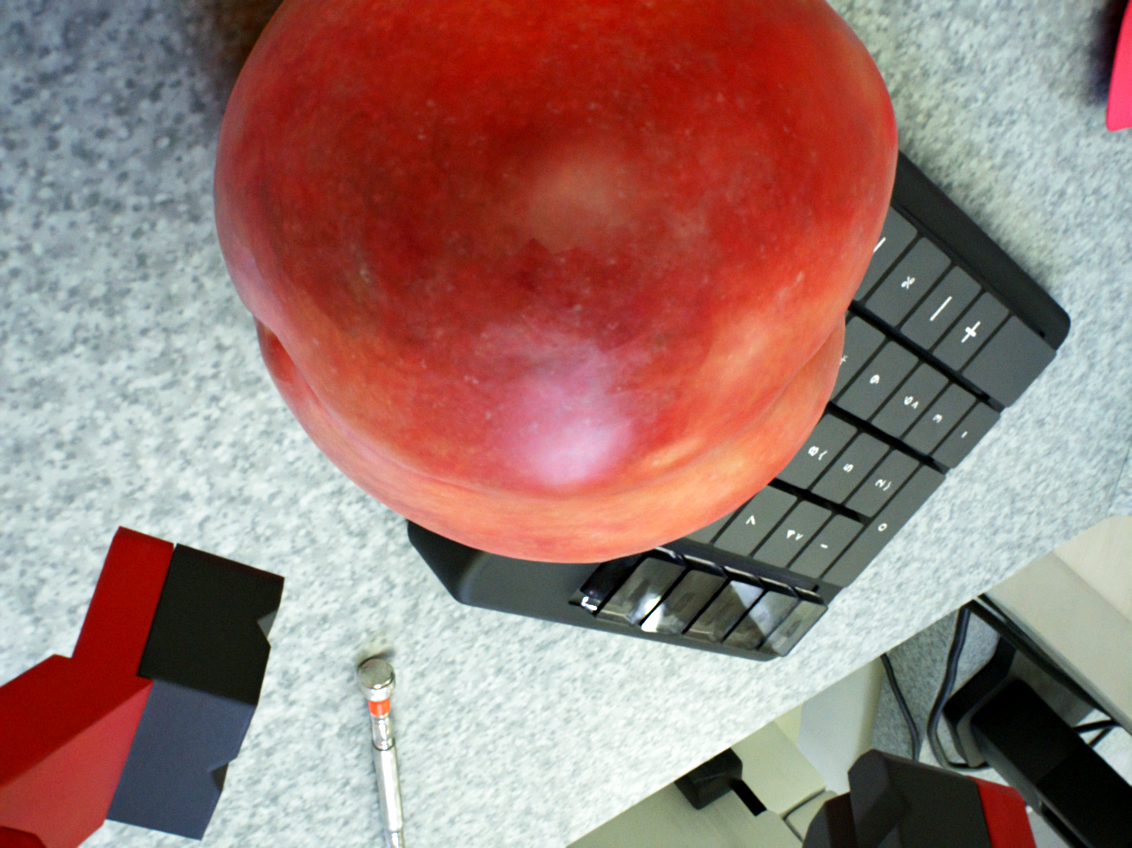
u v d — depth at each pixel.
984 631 0.958
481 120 0.173
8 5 0.202
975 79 0.326
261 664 0.130
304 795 0.353
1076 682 0.754
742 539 0.343
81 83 0.215
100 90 0.217
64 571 0.270
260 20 0.224
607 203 0.172
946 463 0.384
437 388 0.184
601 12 0.175
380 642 0.333
